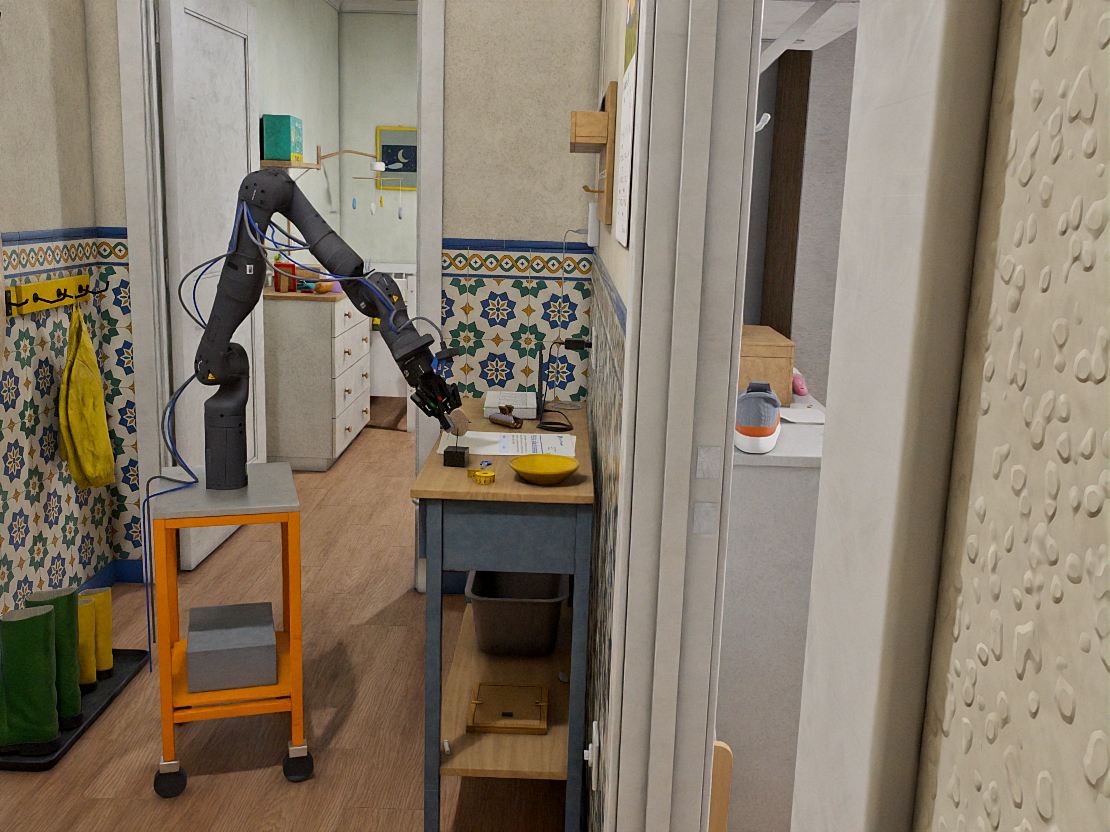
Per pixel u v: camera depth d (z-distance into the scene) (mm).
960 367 222
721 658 2017
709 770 1270
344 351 5201
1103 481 163
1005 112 204
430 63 3275
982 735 205
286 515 2316
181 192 3511
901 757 239
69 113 3190
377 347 5932
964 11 208
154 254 3426
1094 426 166
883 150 246
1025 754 187
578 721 2088
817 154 2856
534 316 3435
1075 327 174
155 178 3396
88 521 3411
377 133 6912
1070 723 171
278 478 2519
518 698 2381
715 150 1122
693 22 1087
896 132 237
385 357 5943
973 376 216
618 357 1571
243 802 2357
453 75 3292
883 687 236
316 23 6214
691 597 1221
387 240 7061
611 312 1860
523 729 2253
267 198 2177
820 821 282
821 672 287
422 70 3280
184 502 2306
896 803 241
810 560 1977
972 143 212
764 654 2014
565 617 2886
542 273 3408
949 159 213
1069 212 177
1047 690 179
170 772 2353
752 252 3386
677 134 1120
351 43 6818
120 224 3395
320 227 2222
